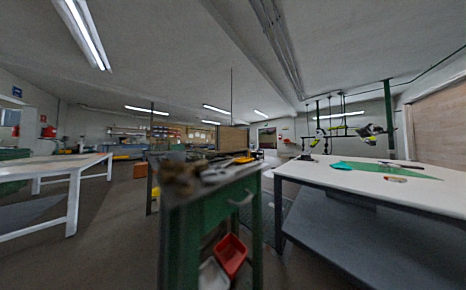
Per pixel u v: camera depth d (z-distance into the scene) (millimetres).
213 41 1009
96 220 863
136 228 782
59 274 510
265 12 859
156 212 958
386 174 570
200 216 229
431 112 786
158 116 4415
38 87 2075
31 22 949
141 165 1886
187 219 207
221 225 641
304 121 3906
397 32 1037
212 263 433
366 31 1028
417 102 896
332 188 443
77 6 817
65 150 2618
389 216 697
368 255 457
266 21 942
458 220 266
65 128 2899
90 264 552
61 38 1096
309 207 794
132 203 1102
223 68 1543
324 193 1010
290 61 1409
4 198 1201
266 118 4798
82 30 967
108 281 485
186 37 1086
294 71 1574
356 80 1844
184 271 201
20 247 642
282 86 2042
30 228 614
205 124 6413
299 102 2866
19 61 1336
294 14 891
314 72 1632
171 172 265
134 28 1000
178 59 1374
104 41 1128
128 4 825
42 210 985
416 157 931
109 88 1908
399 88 2120
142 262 561
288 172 609
